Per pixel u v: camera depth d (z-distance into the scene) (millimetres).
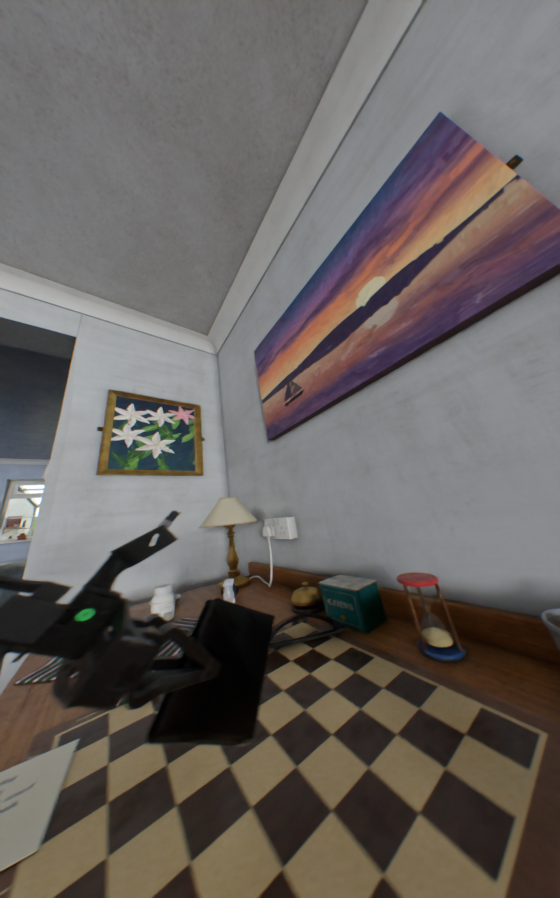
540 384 340
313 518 701
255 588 754
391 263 531
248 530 1028
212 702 197
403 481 491
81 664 153
